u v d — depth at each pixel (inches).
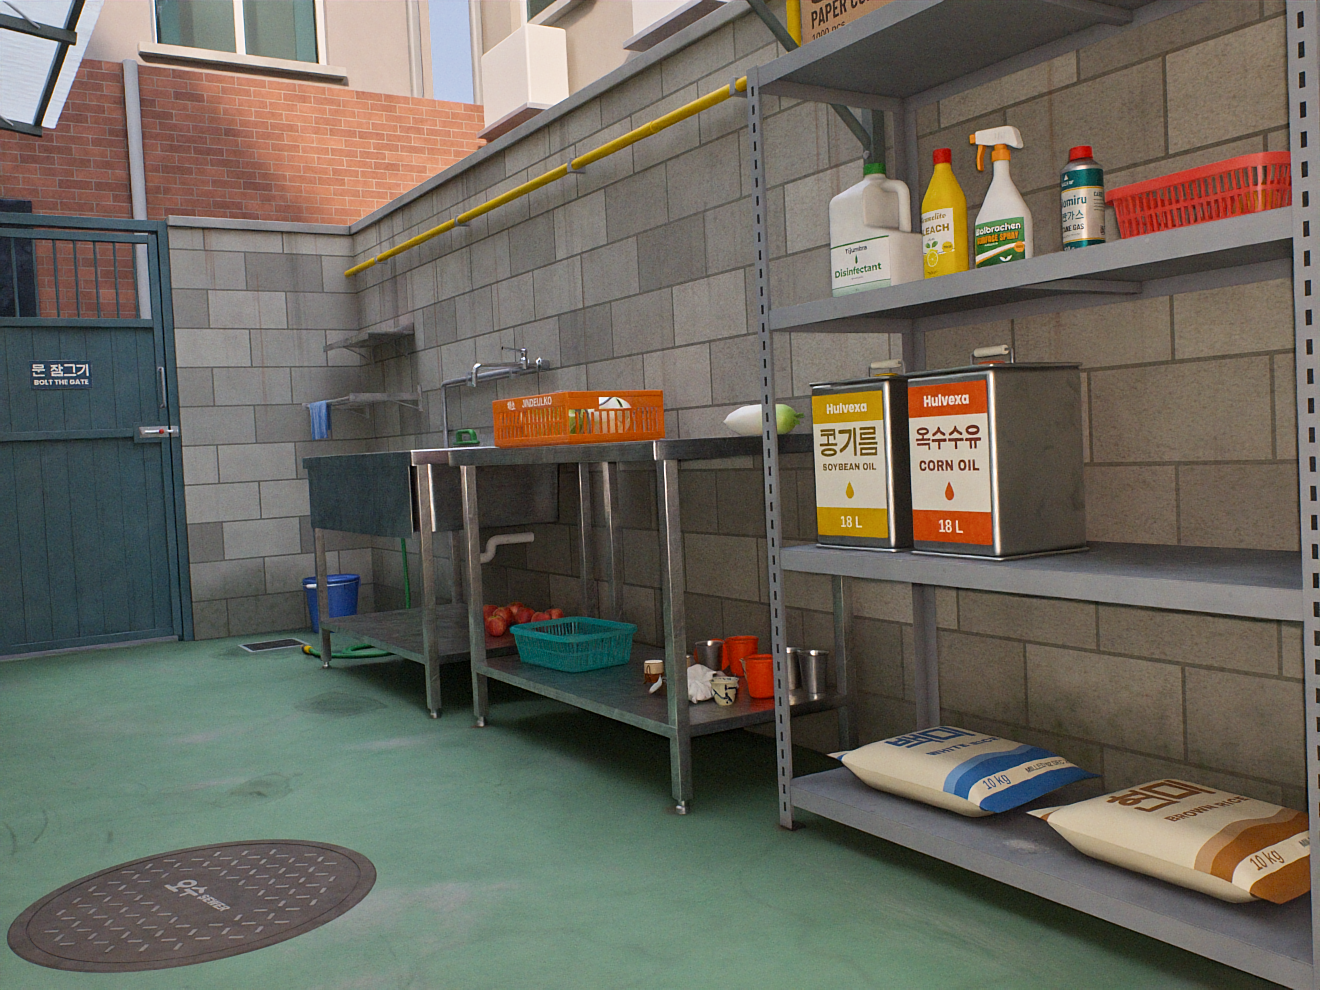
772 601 106.39
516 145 187.35
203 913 93.25
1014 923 84.10
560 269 177.47
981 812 92.24
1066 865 83.40
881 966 78.34
